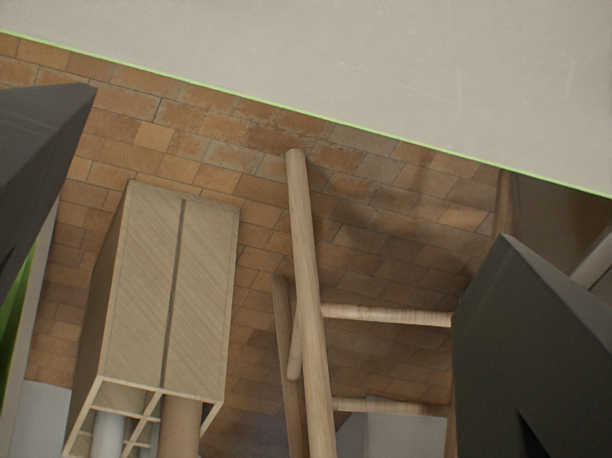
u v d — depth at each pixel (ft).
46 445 7.351
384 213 6.145
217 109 5.607
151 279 5.707
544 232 5.268
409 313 5.399
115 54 0.977
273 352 7.190
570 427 0.298
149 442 5.805
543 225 5.294
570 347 0.309
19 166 0.254
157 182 6.028
